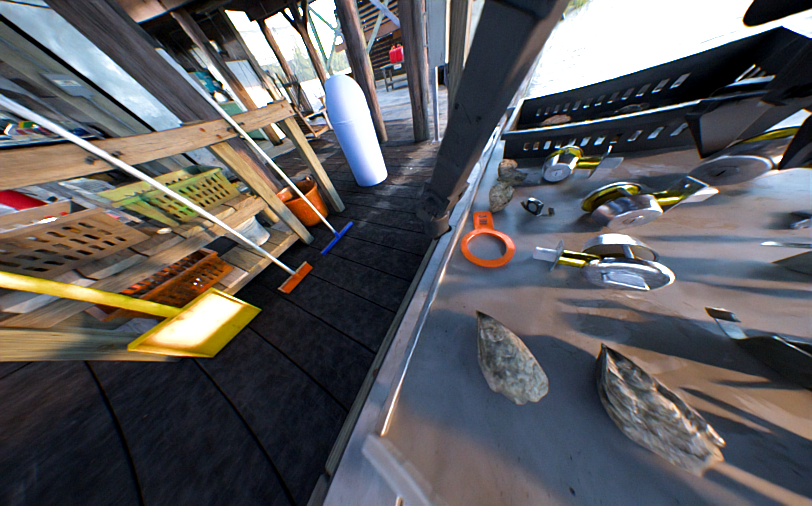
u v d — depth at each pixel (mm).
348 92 1763
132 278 1081
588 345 245
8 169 840
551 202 421
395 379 242
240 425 968
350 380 962
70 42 2466
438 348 271
